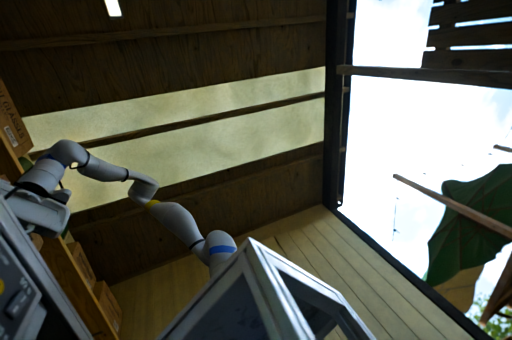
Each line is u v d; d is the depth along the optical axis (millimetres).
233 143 2349
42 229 603
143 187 985
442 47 1386
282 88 2355
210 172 2358
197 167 2285
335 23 2079
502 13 1101
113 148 1936
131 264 2335
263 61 2160
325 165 2741
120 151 1965
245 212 2677
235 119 2270
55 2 1495
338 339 1647
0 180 596
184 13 1790
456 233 3737
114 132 1899
